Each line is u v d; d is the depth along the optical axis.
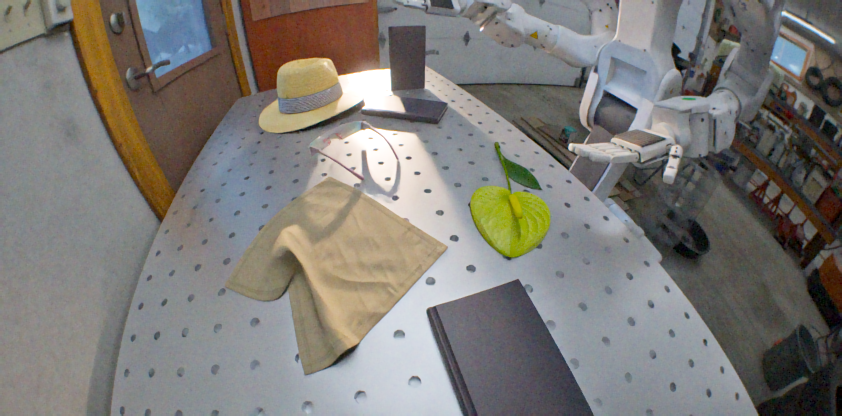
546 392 0.189
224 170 0.480
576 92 3.359
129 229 0.386
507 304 0.260
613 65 0.489
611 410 0.175
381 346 0.245
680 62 2.243
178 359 0.204
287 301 0.277
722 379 0.152
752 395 0.423
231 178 0.457
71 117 0.212
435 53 2.730
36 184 0.141
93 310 0.236
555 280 0.297
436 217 0.378
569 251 0.329
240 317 0.256
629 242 0.335
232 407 0.181
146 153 0.451
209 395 0.184
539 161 0.492
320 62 0.602
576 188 0.431
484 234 0.347
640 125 0.448
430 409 0.199
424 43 0.705
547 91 3.214
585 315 0.258
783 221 1.110
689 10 2.762
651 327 0.232
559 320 0.258
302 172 0.463
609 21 0.477
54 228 0.178
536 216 0.366
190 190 0.433
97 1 0.188
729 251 1.121
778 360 0.391
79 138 0.240
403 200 0.405
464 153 0.506
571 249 0.331
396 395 0.209
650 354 0.216
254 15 1.147
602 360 0.216
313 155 0.478
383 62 2.695
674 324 0.228
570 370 0.201
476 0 0.465
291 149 0.527
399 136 0.556
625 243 0.334
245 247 0.332
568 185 0.437
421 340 0.250
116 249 0.334
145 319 0.229
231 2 0.980
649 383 0.184
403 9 2.345
